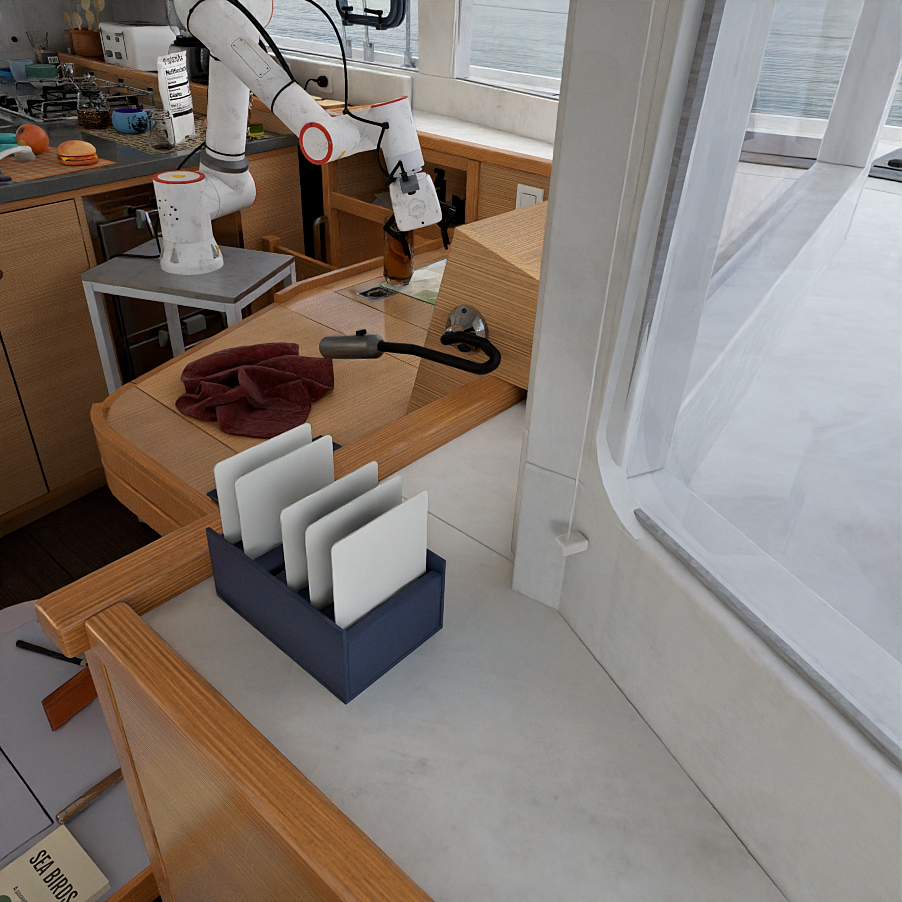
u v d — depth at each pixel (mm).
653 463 572
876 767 371
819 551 750
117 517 2263
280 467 569
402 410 1309
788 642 437
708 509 541
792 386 1049
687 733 501
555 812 483
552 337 519
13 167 2017
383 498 550
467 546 697
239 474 576
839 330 1220
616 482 536
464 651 591
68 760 1158
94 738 1191
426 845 462
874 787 370
